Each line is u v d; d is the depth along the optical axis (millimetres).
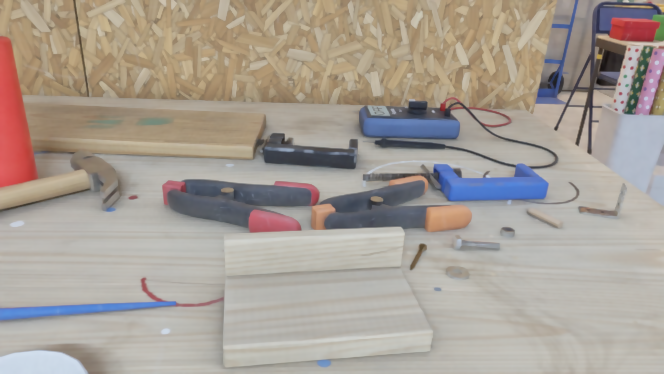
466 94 968
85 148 664
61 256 450
